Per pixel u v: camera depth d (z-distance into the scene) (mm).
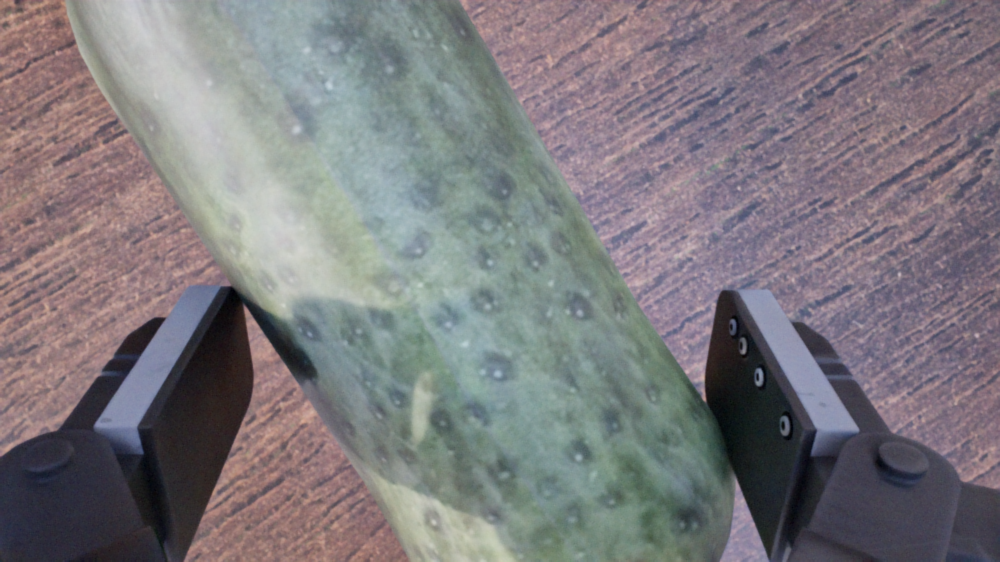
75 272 188
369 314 102
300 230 101
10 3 195
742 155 195
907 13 200
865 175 195
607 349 111
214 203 106
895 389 189
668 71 197
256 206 102
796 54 198
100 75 109
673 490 110
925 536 77
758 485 108
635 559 106
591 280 113
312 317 106
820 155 195
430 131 102
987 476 187
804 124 196
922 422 188
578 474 106
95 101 193
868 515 80
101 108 193
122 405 95
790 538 101
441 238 102
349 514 183
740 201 194
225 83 98
